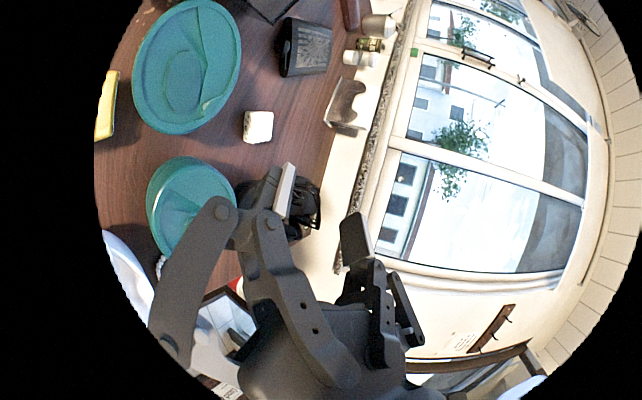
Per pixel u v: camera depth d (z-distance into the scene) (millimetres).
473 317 421
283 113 261
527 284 424
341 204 543
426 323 451
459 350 392
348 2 276
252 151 213
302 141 345
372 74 573
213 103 89
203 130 124
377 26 417
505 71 544
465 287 485
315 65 271
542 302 343
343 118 406
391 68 529
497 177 538
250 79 170
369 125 424
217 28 62
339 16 303
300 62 228
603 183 290
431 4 633
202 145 127
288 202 69
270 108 227
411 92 594
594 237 269
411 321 73
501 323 370
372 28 426
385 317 56
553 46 415
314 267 535
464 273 528
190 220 79
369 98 414
